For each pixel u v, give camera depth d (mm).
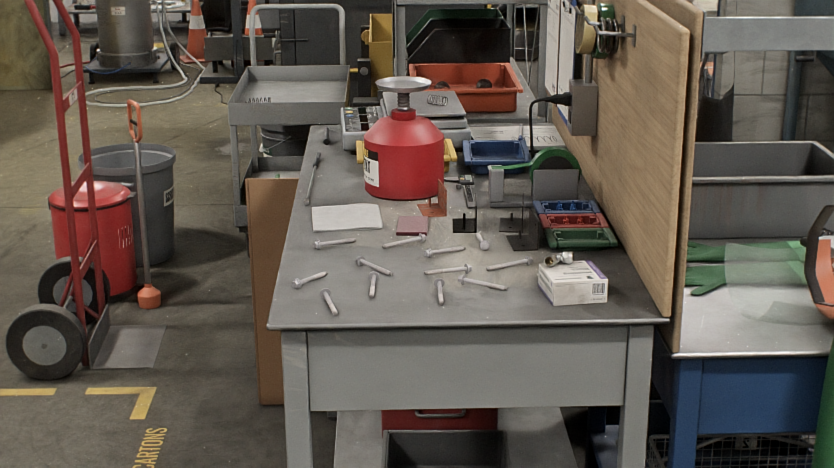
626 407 2182
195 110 7555
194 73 8647
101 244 4484
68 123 7254
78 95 3972
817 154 3001
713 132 3033
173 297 4614
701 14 2001
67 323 3874
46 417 3692
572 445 3515
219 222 5464
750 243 2713
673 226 2046
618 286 2246
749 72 5074
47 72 8140
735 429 2290
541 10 3503
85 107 4064
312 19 5882
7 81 8151
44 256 5052
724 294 2474
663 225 2081
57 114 3729
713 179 2734
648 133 2189
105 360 4069
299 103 4745
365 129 3123
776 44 2021
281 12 5869
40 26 3648
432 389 2166
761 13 4994
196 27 9011
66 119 7351
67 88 8196
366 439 3143
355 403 2170
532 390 2172
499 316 2115
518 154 3089
